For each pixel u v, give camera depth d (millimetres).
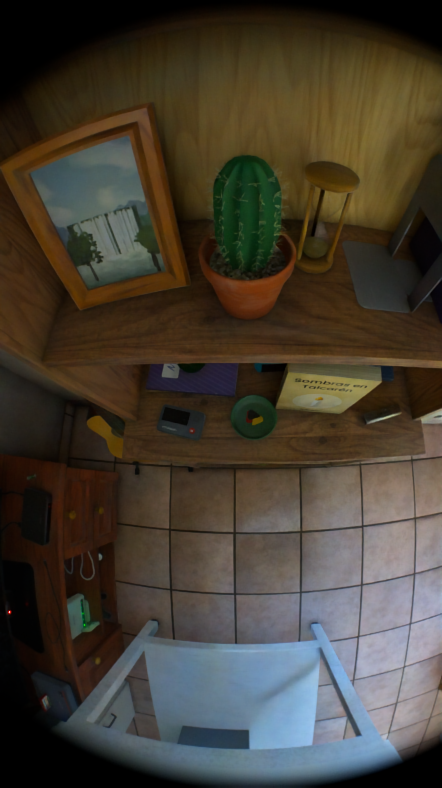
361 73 130
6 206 158
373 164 238
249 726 658
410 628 1007
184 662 790
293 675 775
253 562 1161
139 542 1173
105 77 121
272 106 180
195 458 544
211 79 147
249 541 1195
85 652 643
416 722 717
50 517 696
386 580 1117
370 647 983
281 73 142
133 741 277
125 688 805
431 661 906
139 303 286
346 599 1090
